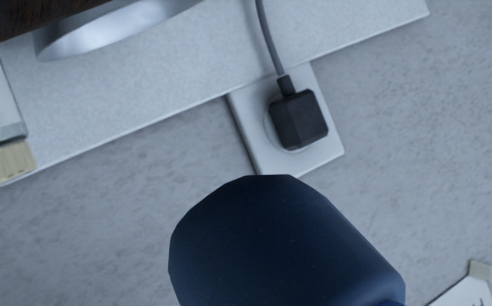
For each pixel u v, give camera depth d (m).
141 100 0.540
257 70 0.595
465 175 0.717
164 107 0.549
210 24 0.579
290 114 0.579
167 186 0.555
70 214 0.513
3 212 0.489
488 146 0.741
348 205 0.637
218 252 0.077
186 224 0.081
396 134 0.677
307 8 0.629
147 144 0.551
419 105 0.697
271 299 0.072
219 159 0.580
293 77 0.615
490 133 0.745
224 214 0.078
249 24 0.597
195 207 0.083
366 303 0.072
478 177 0.727
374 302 0.073
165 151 0.558
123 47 0.538
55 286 0.500
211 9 0.581
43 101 0.502
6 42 0.493
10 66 0.492
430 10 0.725
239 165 0.588
